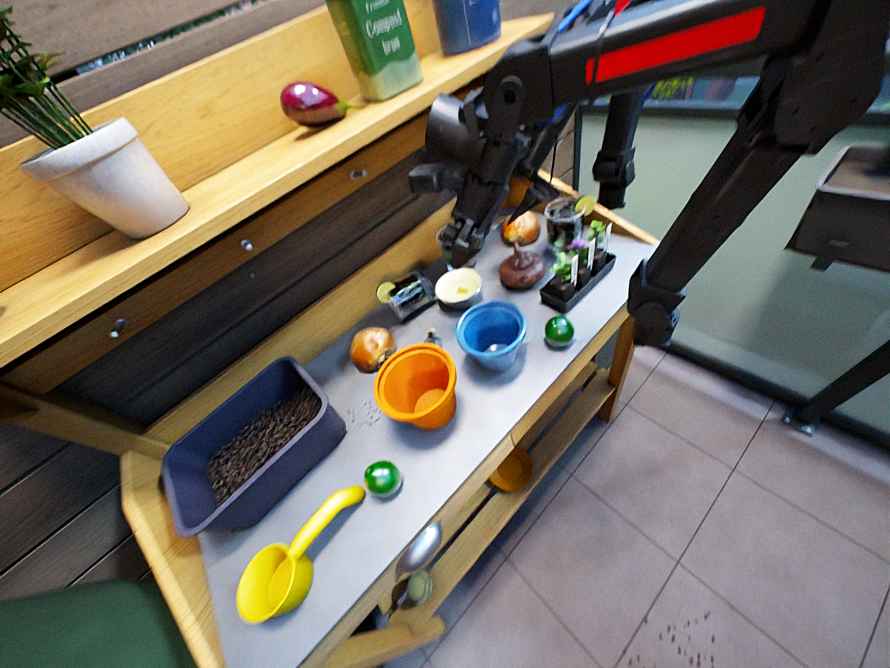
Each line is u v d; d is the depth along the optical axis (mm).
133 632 491
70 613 473
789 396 1144
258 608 430
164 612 545
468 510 997
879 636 843
